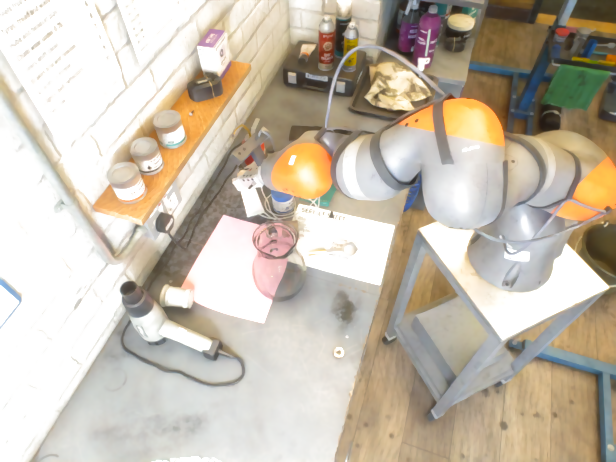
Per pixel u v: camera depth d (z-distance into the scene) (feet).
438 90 2.632
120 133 3.214
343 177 2.960
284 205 4.340
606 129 9.608
